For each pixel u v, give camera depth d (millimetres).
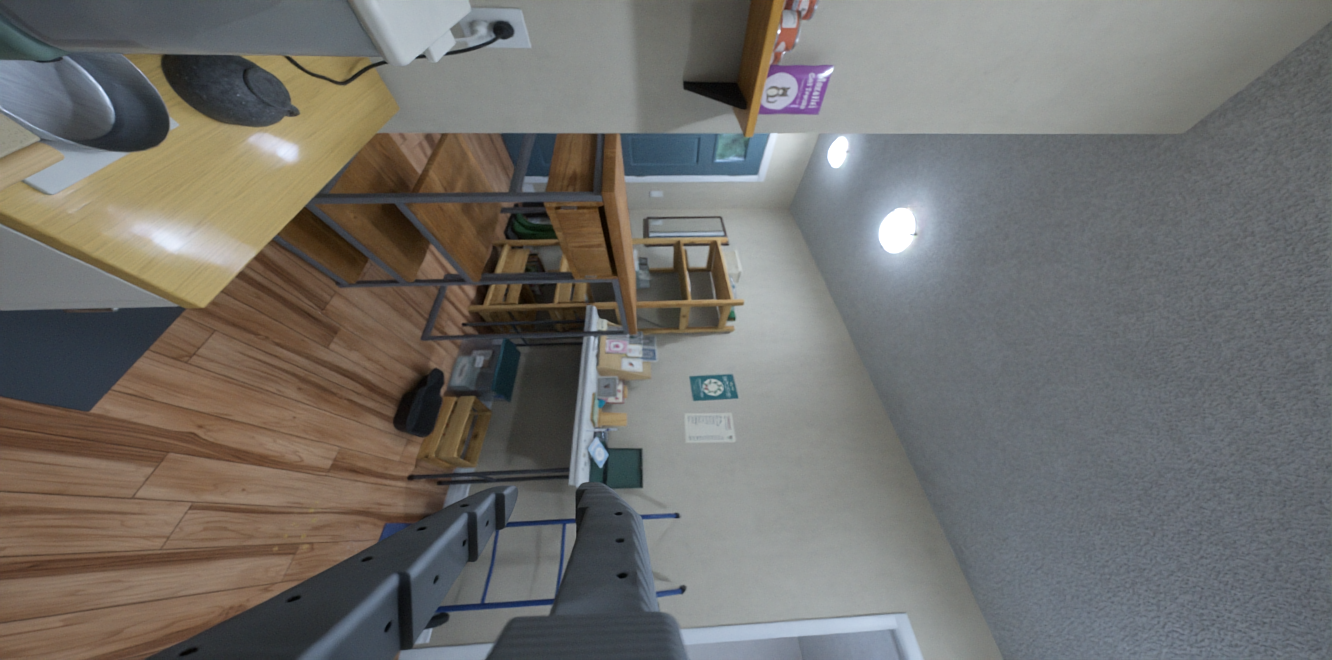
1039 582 1471
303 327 1225
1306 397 848
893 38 781
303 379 1217
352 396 1410
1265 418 906
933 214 1926
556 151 1174
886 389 2386
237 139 497
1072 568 1350
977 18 757
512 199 1014
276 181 547
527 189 3468
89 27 230
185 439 905
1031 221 1436
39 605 683
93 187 366
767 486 2087
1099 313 1232
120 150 350
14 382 664
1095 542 1274
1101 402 1238
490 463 2128
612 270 1413
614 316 2860
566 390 2441
